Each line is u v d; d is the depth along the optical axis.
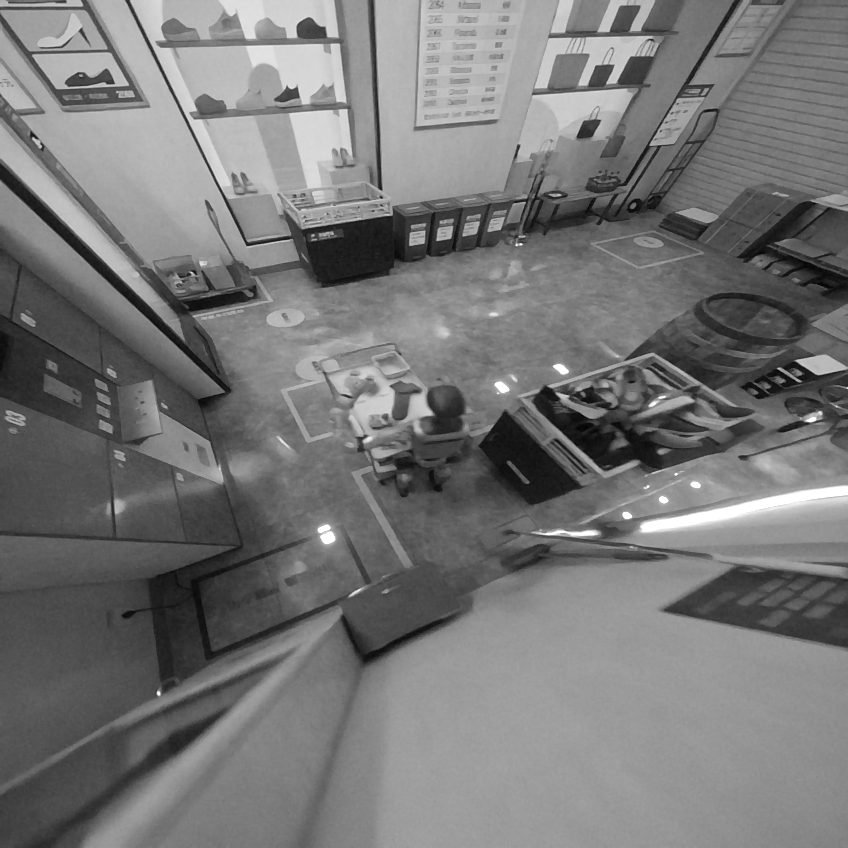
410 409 1.408
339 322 3.026
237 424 2.316
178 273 3.105
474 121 2.931
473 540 1.850
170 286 2.795
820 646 0.423
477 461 2.157
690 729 0.381
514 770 0.426
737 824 0.274
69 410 1.067
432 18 2.240
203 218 2.829
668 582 0.809
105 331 1.576
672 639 0.569
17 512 0.736
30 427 0.887
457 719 0.594
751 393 2.534
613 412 1.432
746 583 0.644
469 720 0.576
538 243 4.003
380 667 1.068
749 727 0.354
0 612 1.002
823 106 3.120
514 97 2.877
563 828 0.328
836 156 3.189
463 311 3.150
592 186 3.876
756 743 0.334
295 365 2.680
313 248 2.908
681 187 4.311
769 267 3.626
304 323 3.012
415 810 0.427
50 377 1.065
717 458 2.192
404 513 1.940
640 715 0.431
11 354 0.961
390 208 2.843
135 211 2.610
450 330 2.974
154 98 2.117
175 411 1.849
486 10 2.302
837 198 3.117
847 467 2.161
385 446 1.611
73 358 1.231
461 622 1.201
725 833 0.271
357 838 0.421
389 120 2.690
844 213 3.314
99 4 1.751
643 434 1.303
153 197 2.573
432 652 1.006
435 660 0.929
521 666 0.692
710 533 0.944
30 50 1.795
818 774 0.286
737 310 1.800
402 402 1.425
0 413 0.826
